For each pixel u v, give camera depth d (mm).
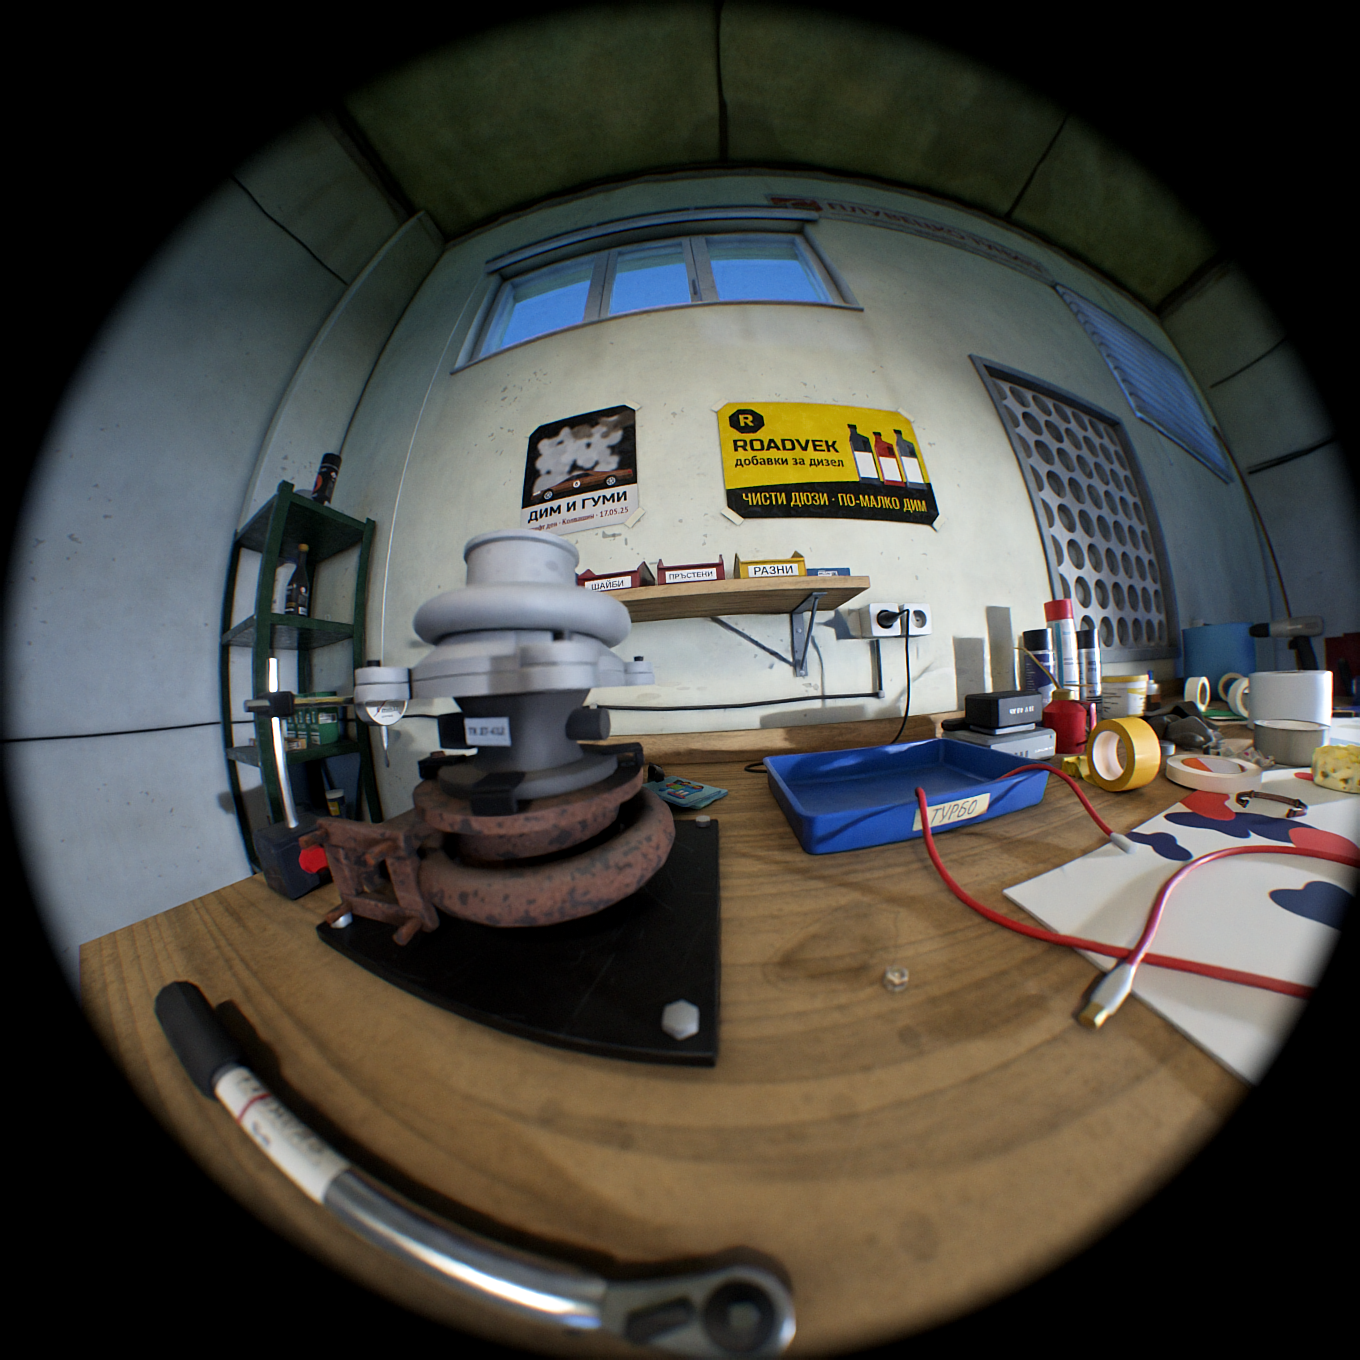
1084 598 582
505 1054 74
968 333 540
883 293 564
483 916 111
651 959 131
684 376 624
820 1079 66
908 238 532
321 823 115
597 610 170
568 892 128
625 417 633
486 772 167
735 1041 89
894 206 520
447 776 154
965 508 570
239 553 443
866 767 417
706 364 619
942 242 513
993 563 566
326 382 560
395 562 697
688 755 595
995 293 508
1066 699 332
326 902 130
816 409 595
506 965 117
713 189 602
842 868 214
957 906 140
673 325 626
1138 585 524
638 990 111
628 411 632
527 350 665
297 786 659
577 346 650
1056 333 482
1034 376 509
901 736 560
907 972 106
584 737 195
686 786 422
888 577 592
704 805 377
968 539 571
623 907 176
